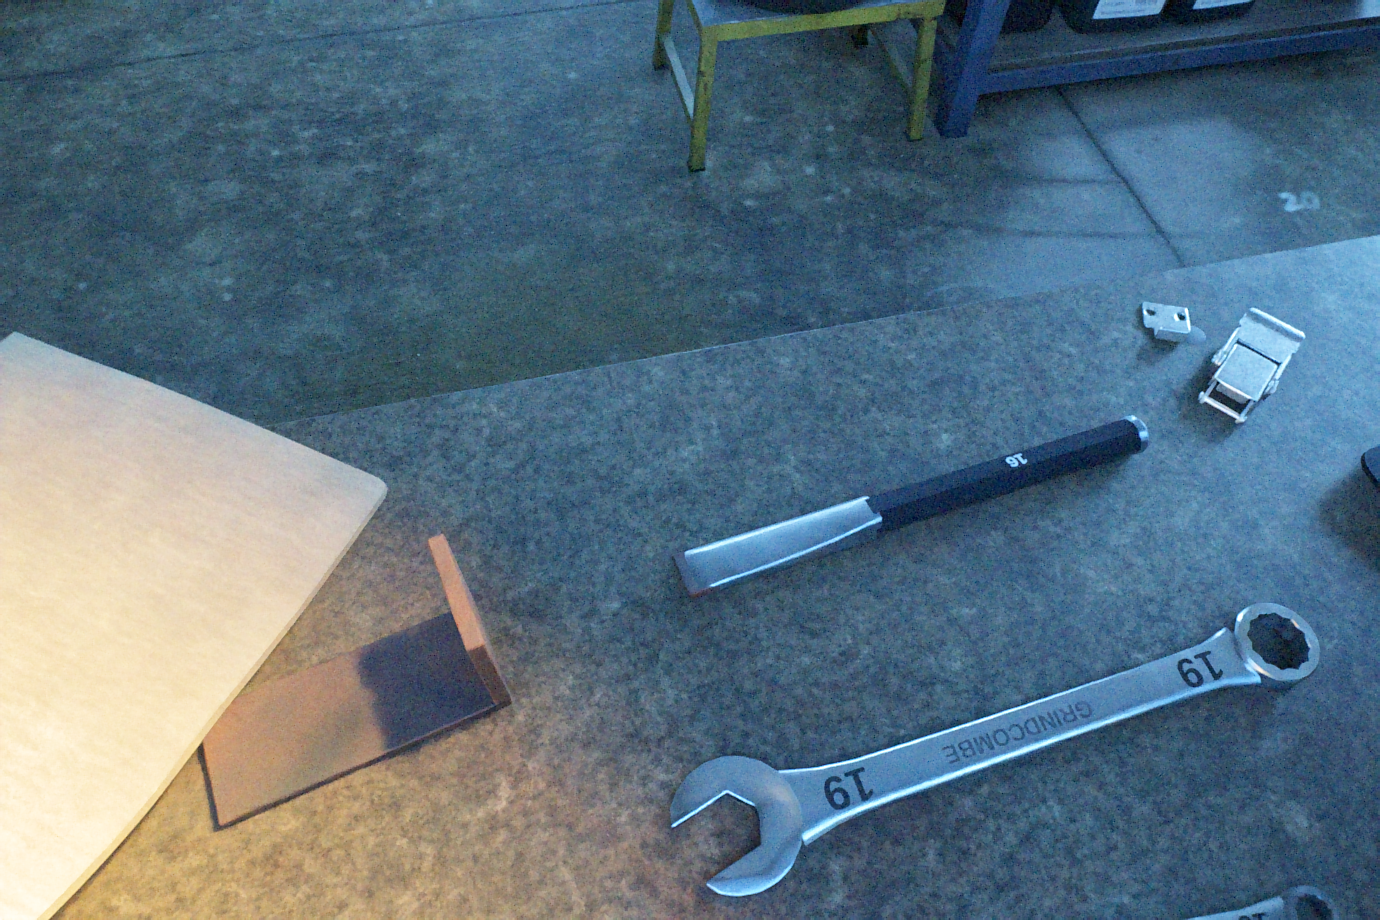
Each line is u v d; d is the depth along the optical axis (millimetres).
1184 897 292
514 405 388
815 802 300
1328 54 2035
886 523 349
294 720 311
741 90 1910
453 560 285
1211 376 403
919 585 348
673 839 299
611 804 304
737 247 1671
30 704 311
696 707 322
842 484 371
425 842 296
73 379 392
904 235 1698
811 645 335
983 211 1737
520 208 1712
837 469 375
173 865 290
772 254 1664
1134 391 399
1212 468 379
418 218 1693
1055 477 368
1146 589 350
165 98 1863
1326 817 306
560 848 296
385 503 362
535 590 344
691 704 323
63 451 367
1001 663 333
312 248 1649
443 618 331
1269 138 1874
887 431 385
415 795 304
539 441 379
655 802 305
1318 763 316
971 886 293
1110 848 300
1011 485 360
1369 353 414
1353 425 392
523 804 303
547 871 293
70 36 1968
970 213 1733
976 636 338
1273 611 334
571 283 1617
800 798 301
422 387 1492
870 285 1630
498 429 381
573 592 344
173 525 350
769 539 346
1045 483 373
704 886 291
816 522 349
